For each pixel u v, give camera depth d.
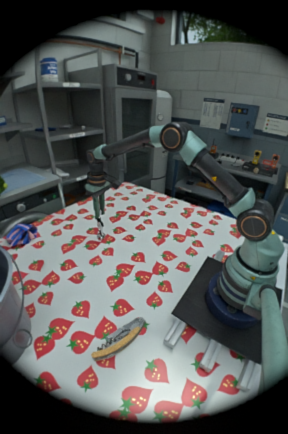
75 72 1.404
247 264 0.409
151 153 1.928
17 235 0.733
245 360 0.423
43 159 1.610
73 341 0.448
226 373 0.398
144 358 0.427
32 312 0.501
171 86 2.214
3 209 0.971
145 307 0.550
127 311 0.535
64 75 1.450
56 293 0.566
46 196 1.178
